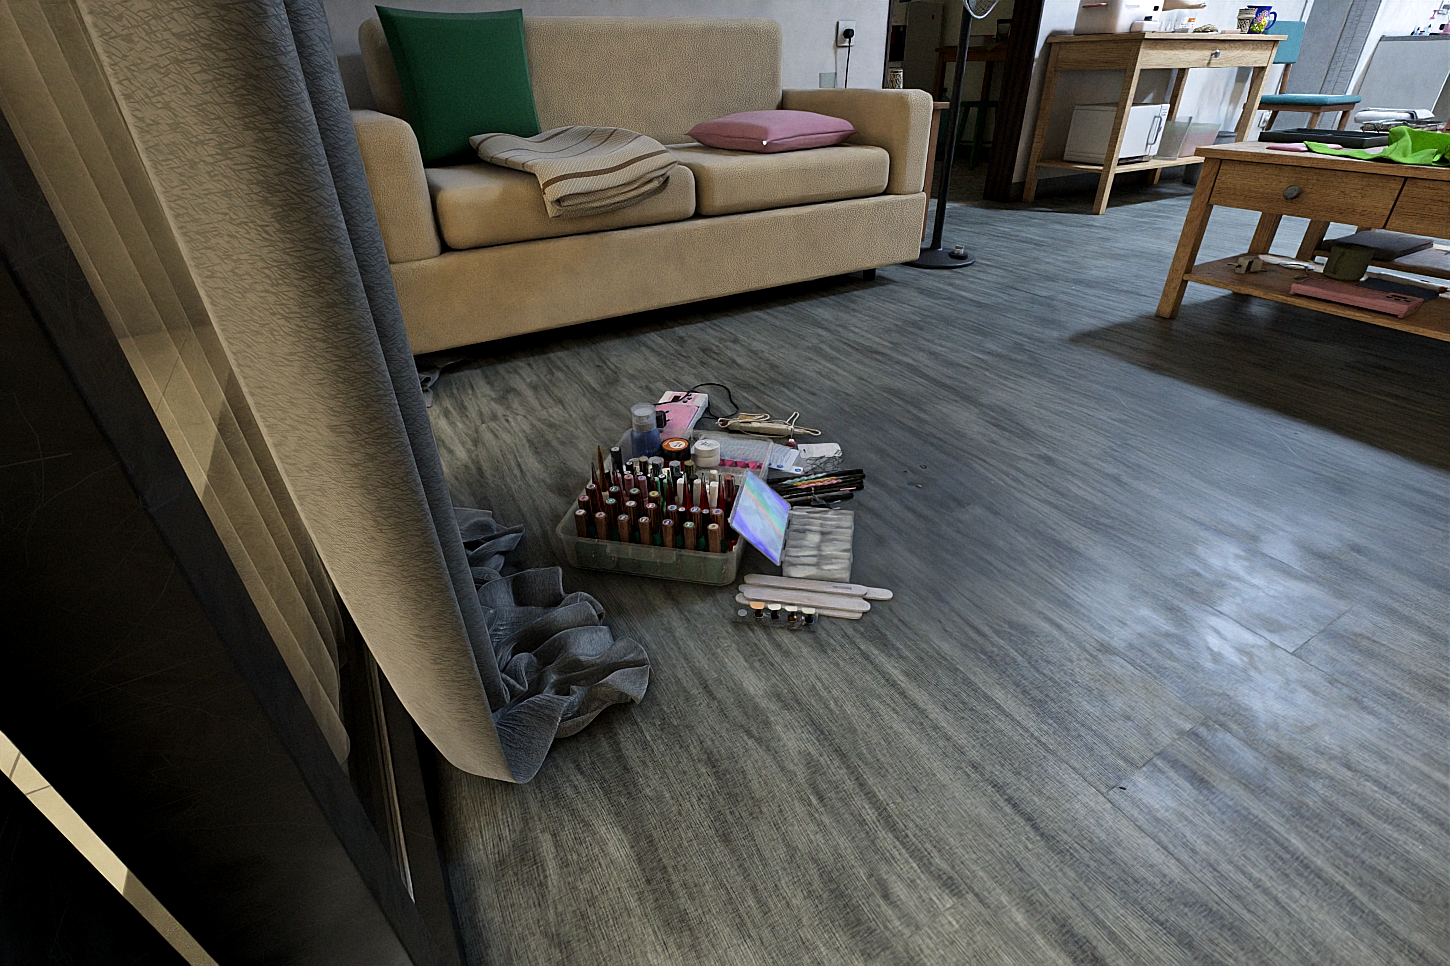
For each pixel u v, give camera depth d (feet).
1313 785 2.240
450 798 2.289
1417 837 2.075
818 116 6.630
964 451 4.242
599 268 5.694
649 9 7.521
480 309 5.365
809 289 7.384
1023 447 4.268
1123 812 2.183
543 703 2.428
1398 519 3.510
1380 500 3.664
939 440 4.373
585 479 4.066
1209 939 1.855
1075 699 2.579
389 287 1.475
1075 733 2.448
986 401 4.856
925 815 2.197
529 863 2.094
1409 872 1.986
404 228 4.855
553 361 5.736
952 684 2.659
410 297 5.072
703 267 6.172
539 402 5.031
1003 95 11.069
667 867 2.074
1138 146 10.653
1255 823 2.135
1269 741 2.392
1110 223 10.016
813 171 6.308
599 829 2.184
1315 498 3.697
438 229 5.155
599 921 1.944
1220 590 3.080
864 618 2.989
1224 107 13.437
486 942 1.902
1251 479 3.881
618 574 3.293
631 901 1.990
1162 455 4.140
